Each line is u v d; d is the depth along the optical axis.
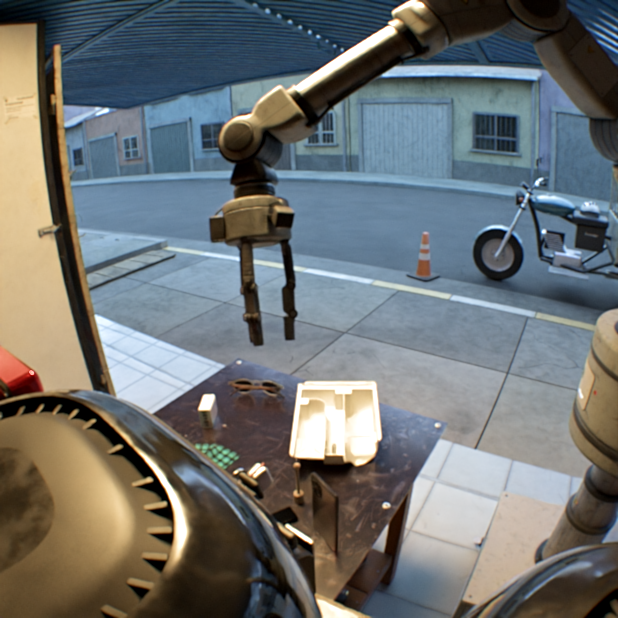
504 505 1.251
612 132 0.522
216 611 0.120
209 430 1.069
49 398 0.233
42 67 1.406
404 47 0.524
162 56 2.280
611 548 0.131
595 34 1.247
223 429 1.072
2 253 1.504
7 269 1.540
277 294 4.000
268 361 2.880
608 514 0.810
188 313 3.684
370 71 0.547
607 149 0.566
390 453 0.963
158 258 5.250
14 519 0.136
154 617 0.109
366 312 3.545
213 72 2.744
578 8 1.085
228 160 0.609
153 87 3.102
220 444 1.018
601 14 1.055
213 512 0.159
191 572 0.128
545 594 0.119
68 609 0.106
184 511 0.152
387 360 2.821
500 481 1.743
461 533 1.509
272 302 3.827
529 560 1.027
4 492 0.149
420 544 1.487
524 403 2.263
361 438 1.001
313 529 0.771
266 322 3.447
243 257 0.596
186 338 3.240
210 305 3.828
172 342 3.187
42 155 1.556
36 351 1.734
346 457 0.913
